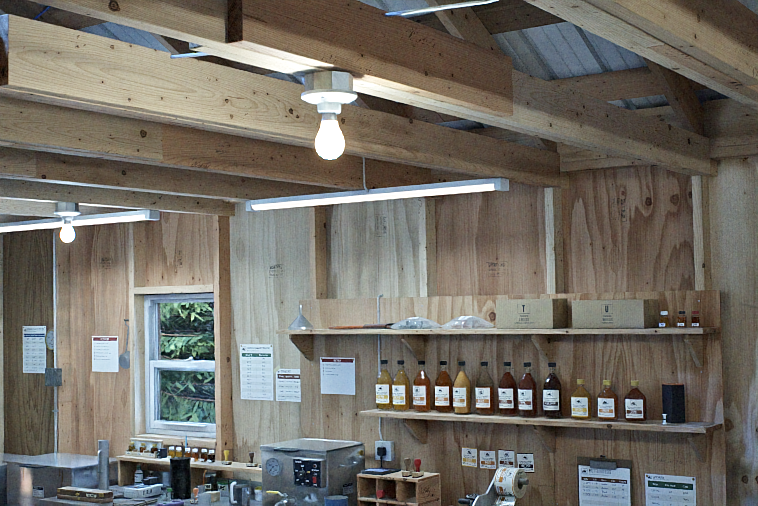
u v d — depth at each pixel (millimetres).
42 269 6556
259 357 5571
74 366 6370
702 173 4157
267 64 2140
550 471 4531
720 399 4141
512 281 4768
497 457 4673
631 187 4471
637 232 4451
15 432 6661
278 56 2082
